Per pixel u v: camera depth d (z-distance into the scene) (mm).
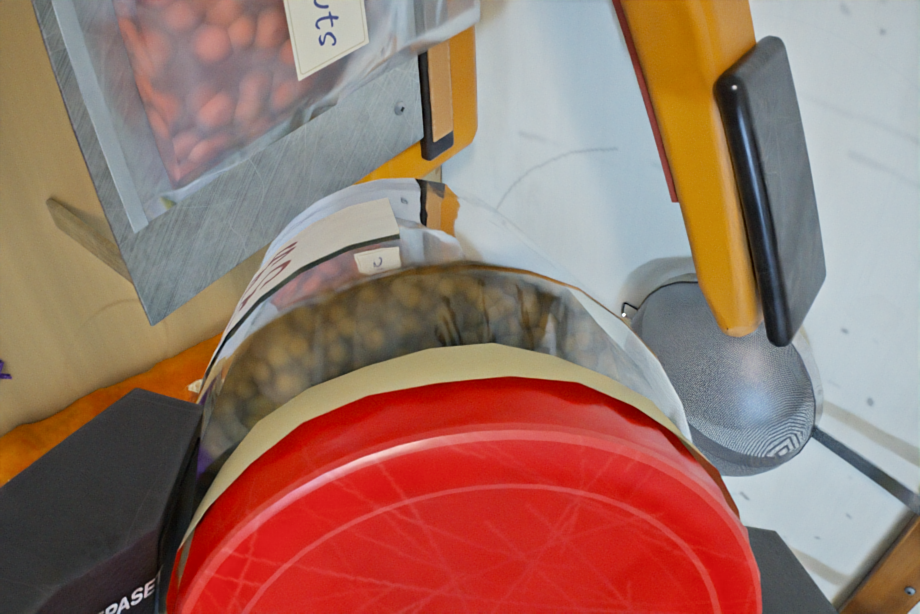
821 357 363
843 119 282
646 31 203
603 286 445
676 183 231
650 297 399
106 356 318
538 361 77
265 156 245
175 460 79
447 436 64
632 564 70
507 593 70
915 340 315
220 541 66
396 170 313
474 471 65
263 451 71
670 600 73
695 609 74
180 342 351
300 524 65
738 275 235
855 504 400
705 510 69
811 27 267
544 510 67
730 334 253
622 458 66
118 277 306
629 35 224
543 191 431
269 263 138
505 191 453
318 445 67
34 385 292
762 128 201
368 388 72
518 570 69
